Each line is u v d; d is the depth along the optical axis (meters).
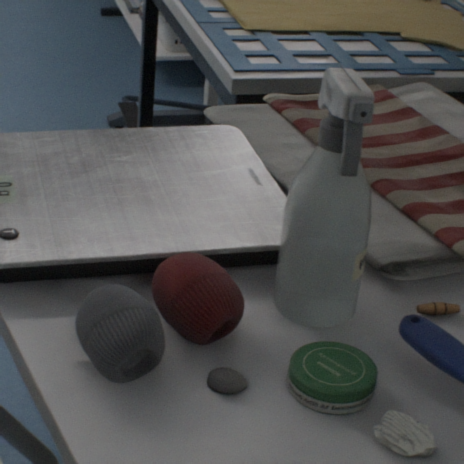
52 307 0.826
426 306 0.859
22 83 3.646
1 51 3.951
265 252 0.903
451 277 0.927
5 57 3.890
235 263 0.900
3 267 0.822
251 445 0.693
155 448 0.682
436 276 0.927
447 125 1.198
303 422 0.721
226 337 0.810
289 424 0.718
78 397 0.723
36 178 0.966
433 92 1.280
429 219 0.954
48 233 0.872
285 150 1.091
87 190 0.952
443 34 1.624
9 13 4.427
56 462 0.927
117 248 0.859
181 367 0.768
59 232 0.875
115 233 0.882
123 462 0.666
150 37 2.030
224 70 1.397
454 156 1.112
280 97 1.200
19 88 3.599
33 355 0.764
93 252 0.849
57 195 0.938
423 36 1.603
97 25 4.354
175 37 3.594
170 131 1.097
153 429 0.699
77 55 3.973
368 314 0.858
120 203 0.934
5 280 0.842
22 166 0.987
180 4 1.671
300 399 0.737
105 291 0.750
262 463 0.677
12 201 0.918
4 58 3.879
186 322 0.771
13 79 3.677
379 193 1.012
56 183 0.960
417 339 0.776
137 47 4.120
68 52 3.998
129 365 0.737
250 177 1.009
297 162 1.066
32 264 0.828
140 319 0.729
